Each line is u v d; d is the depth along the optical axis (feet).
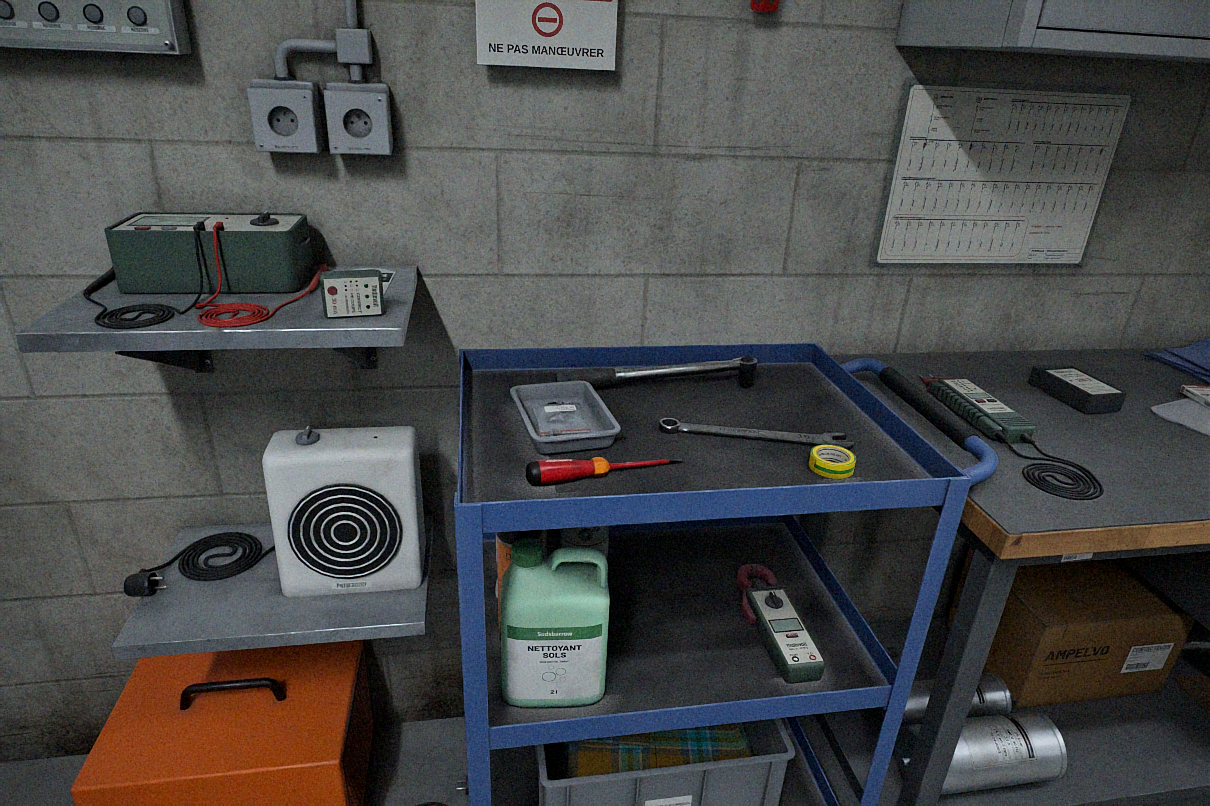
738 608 3.949
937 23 3.572
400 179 3.812
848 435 3.436
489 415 3.447
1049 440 3.716
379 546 3.880
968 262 4.543
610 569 4.194
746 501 2.782
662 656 3.611
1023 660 4.885
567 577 3.101
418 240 3.956
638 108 3.862
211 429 4.204
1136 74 4.240
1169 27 3.135
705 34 3.765
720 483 2.999
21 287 3.724
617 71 3.769
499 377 3.843
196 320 3.096
